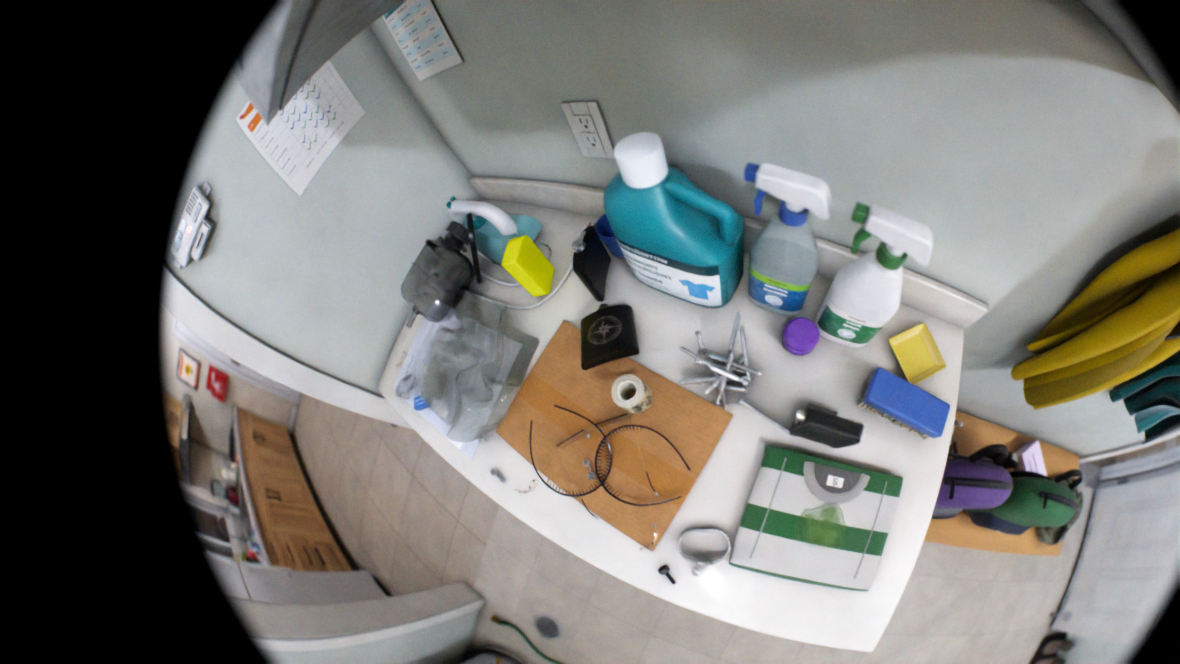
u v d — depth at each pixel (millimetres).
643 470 471
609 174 548
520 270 512
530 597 1124
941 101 220
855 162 348
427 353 593
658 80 338
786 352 520
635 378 471
